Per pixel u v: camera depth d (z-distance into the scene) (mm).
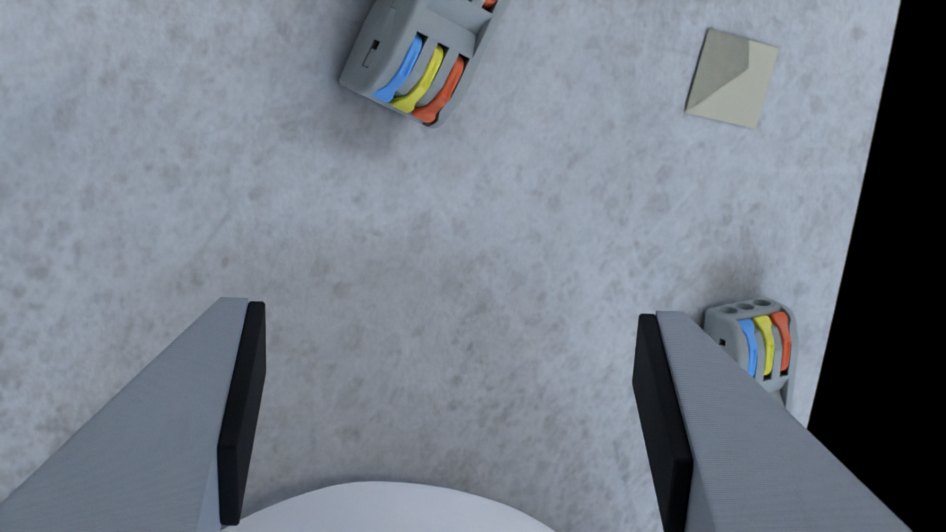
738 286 379
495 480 358
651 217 358
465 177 328
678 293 369
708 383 173
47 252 285
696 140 357
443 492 339
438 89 301
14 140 275
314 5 298
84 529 143
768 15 357
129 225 292
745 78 359
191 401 165
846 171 386
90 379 298
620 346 365
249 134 299
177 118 291
